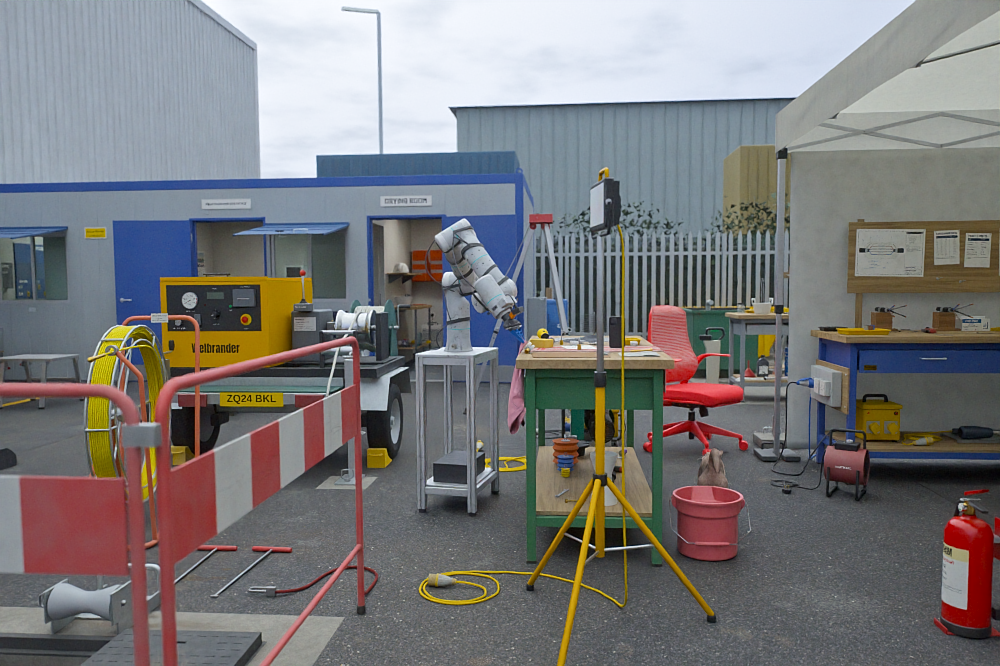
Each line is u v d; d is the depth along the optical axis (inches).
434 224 492.65
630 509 104.36
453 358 154.83
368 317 208.07
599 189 99.64
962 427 183.69
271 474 76.57
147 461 136.49
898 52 127.24
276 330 199.84
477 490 157.59
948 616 102.72
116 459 159.37
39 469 199.63
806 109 176.16
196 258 388.45
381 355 208.14
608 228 96.60
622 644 100.11
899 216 198.49
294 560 131.77
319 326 206.53
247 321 194.33
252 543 140.68
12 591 119.14
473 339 370.93
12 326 396.92
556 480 150.58
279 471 78.70
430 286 495.66
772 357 488.85
